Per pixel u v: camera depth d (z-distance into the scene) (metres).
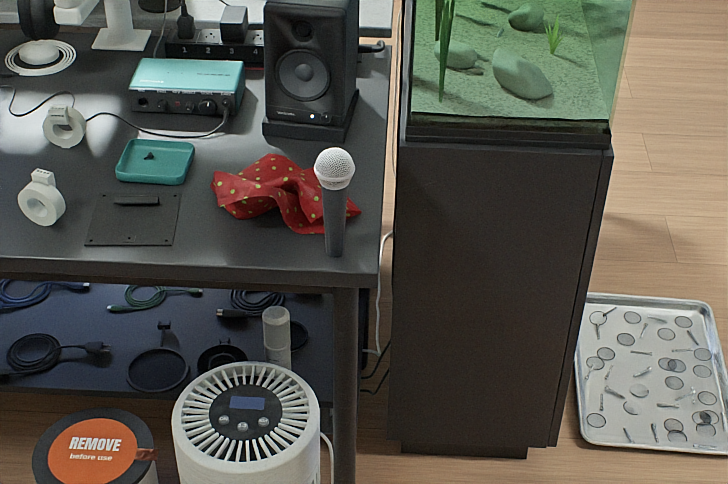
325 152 1.318
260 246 1.422
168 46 1.782
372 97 1.719
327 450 2.119
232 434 1.685
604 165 1.635
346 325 1.483
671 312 2.448
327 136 1.609
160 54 1.816
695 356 2.337
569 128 1.618
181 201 1.496
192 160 1.574
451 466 2.093
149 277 1.408
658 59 3.360
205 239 1.431
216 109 1.657
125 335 2.008
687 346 2.363
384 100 1.713
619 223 2.704
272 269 1.388
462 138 1.630
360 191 1.521
